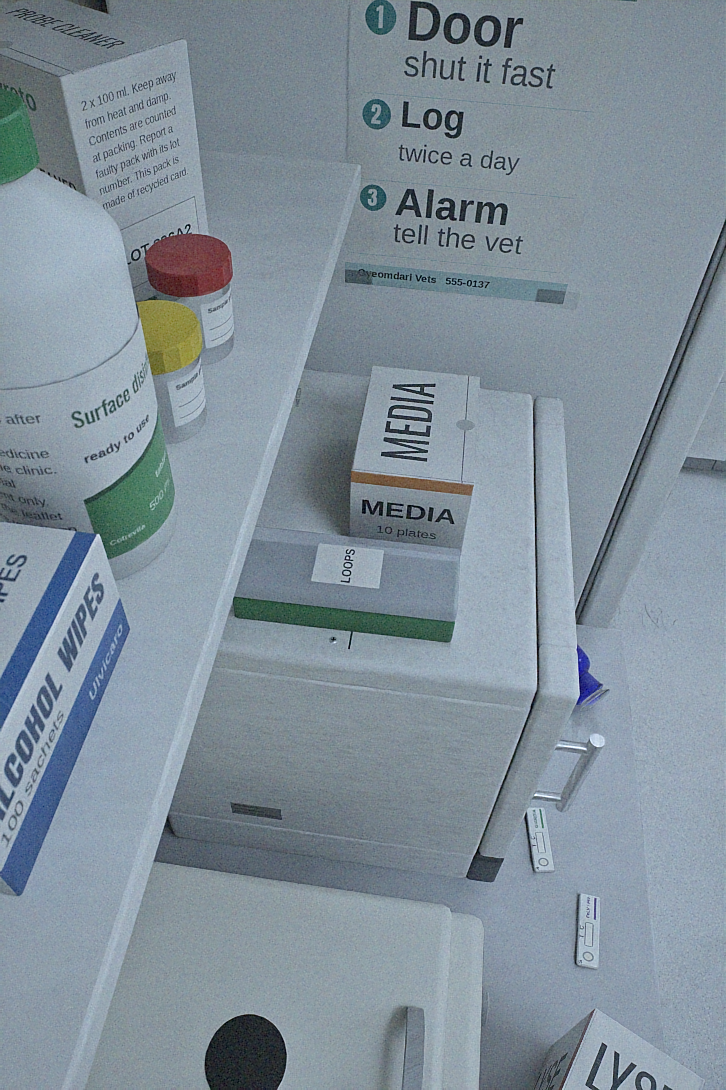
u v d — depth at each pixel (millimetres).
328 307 789
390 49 610
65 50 393
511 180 673
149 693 312
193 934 631
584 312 756
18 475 291
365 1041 586
